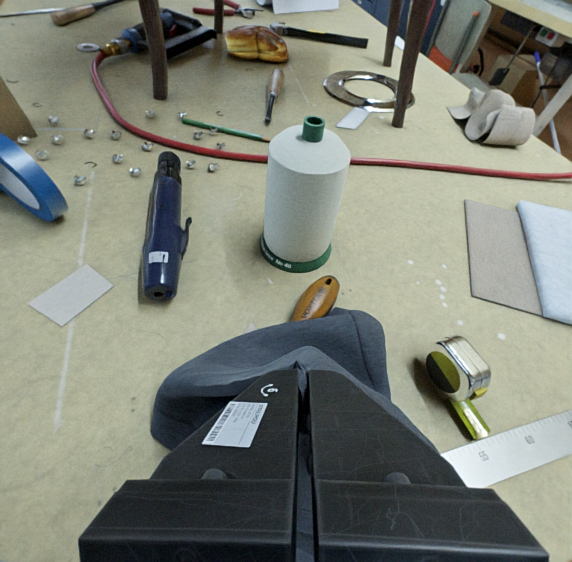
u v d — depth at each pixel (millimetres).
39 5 773
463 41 1417
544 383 295
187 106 553
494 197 476
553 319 341
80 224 357
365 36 912
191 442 80
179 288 318
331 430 84
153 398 251
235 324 300
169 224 324
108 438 231
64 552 193
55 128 468
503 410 275
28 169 292
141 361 269
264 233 343
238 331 296
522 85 2424
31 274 310
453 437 257
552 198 489
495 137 554
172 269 294
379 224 411
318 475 67
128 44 645
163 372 265
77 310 290
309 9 1007
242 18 895
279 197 276
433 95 696
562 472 249
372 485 56
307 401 118
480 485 236
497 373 296
